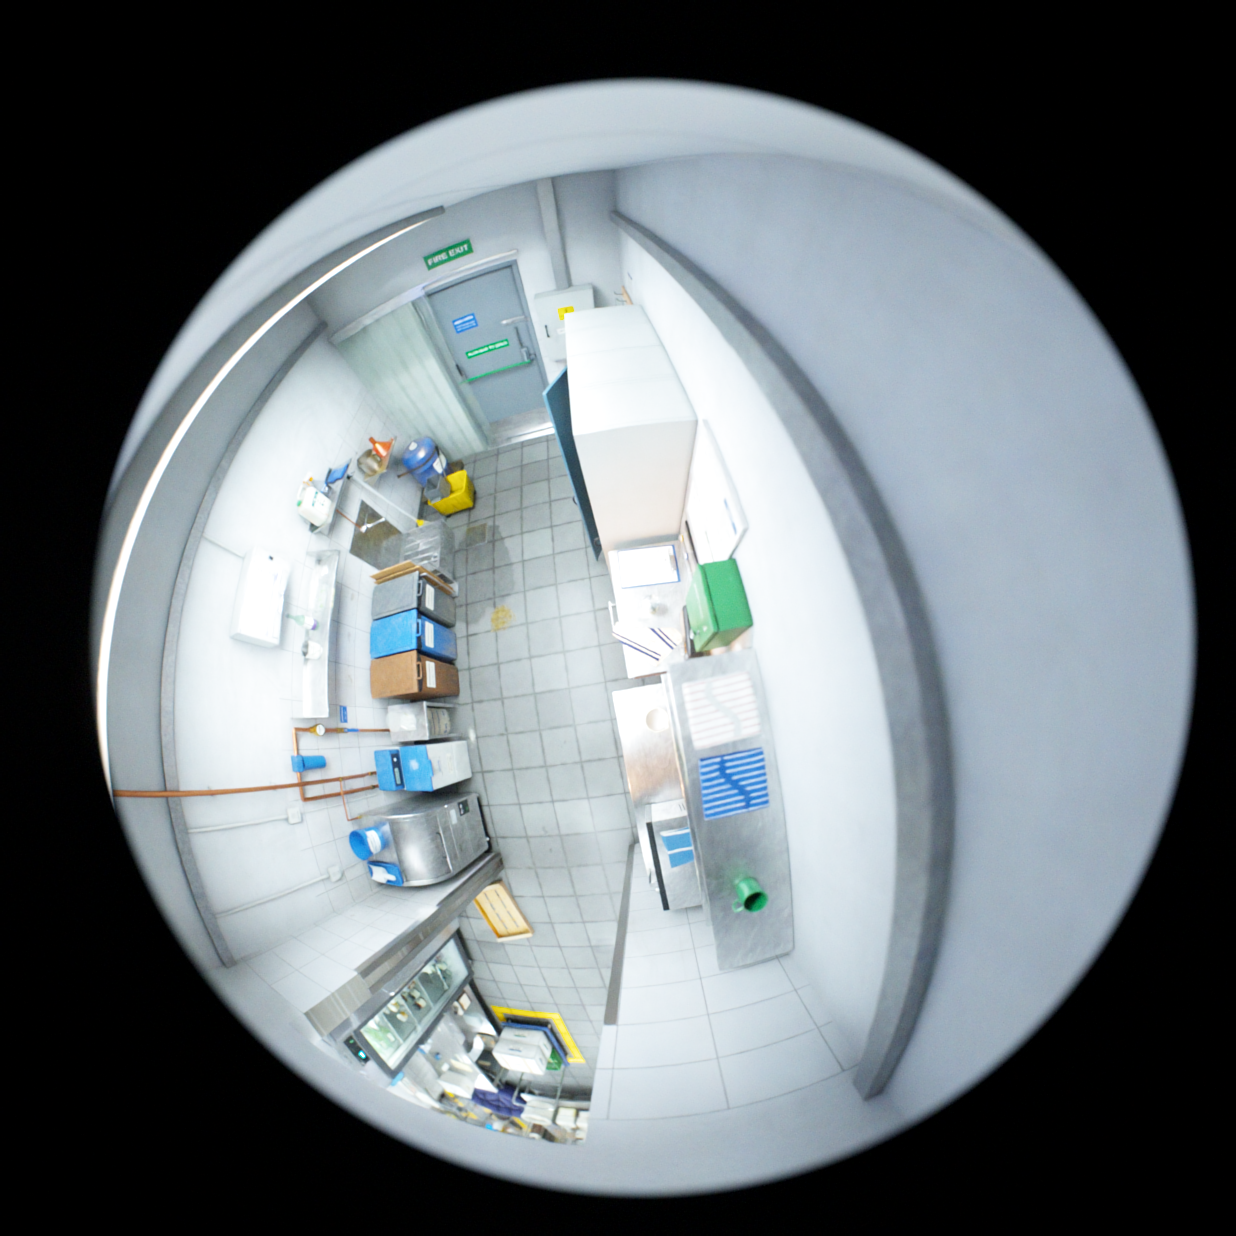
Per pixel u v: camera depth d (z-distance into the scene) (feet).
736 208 0.866
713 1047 1.409
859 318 0.760
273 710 3.396
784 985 2.055
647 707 5.540
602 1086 0.997
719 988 2.292
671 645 5.481
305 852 3.067
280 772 3.197
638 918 4.178
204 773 1.501
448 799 6.755
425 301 4.028
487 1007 5.937
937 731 0.919
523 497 9.869
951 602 0.870
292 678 4.035
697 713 2.969
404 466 8.550
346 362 4.554
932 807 0.853
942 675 0.956
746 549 2.961
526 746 8.221
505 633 8.888
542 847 7.605
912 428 0.813
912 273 0.384
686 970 2.739
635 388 3.471
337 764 4.796
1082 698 0.320
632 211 2.431
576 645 8.794
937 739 0.912
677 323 2.885
